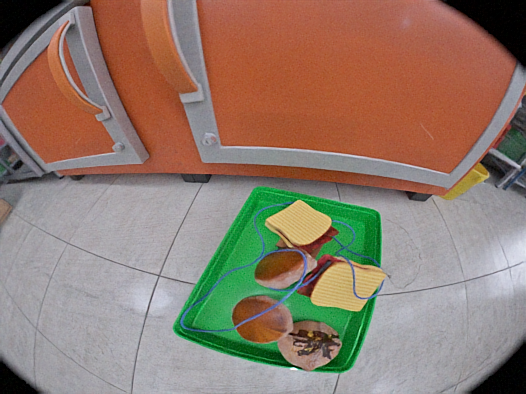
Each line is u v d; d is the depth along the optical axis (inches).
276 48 5.61
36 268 11.54
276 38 5.01
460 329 5.69
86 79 6.25
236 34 4.90
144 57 6.65
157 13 2.26
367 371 5.91
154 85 9.02
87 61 4.84
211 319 10.43
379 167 11.83
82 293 10.76
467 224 14.27
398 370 5.07
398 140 9.38
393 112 7.64
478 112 4.49
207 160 14.04
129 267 13.50
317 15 3.23
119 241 15.37
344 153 11.65
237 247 14.88
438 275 10.80
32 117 8.18
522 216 12.32
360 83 6.61
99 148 13.57
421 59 3.68
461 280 9.56
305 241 12.95
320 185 20.04
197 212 17.87
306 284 10.90
